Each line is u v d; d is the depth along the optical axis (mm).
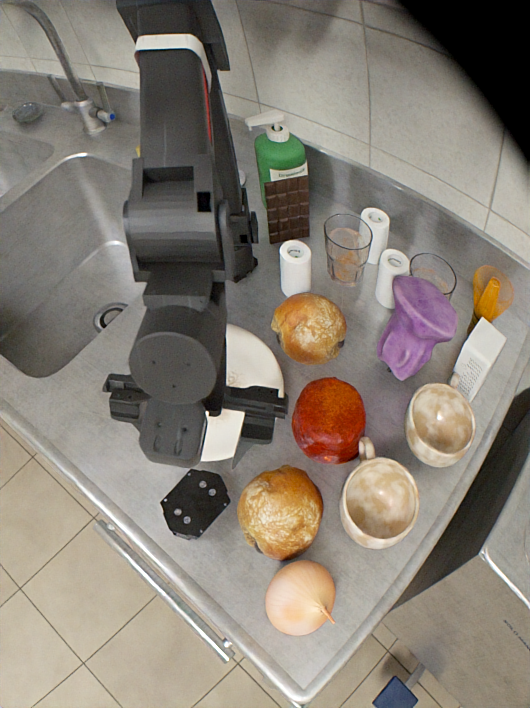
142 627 1391
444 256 535
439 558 662
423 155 453
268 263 682
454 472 460
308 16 420
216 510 555
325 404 514
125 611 1431
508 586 389
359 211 635
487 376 459
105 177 978
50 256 1114
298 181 582
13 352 1146
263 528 506
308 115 582
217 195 326
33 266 1106
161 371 351
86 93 954
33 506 1690
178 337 324
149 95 333
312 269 647
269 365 605
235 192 536
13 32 938
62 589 1537
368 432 532
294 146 583
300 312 571
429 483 473
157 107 330
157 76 330
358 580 477
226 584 546
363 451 500
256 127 679
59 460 698
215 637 685
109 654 1397
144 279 376
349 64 437
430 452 438
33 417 745
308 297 572
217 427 613
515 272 420
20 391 773
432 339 447
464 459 458
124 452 666
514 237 396
